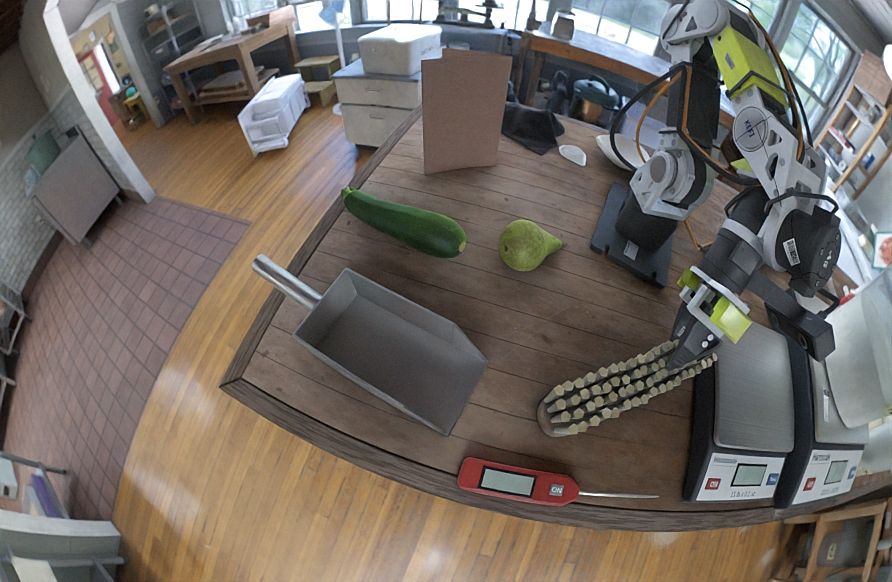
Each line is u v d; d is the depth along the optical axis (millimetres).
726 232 202
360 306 340
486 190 448
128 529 613
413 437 273
